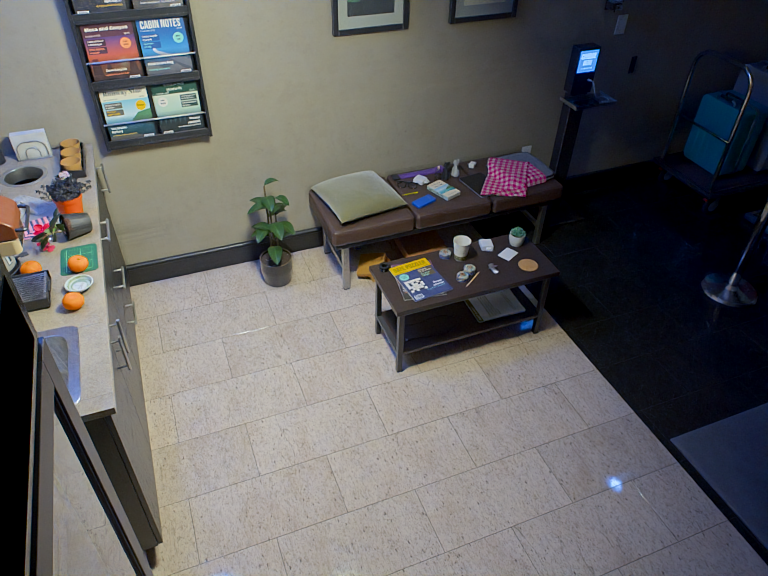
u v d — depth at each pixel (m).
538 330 3.513
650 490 2.752
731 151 4.239
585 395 3.158
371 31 3.310
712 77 4.493
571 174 4.550
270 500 2.668
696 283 3.871
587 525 2.617
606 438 2.959
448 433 2.959
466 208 3.656
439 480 2.764
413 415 3.034
